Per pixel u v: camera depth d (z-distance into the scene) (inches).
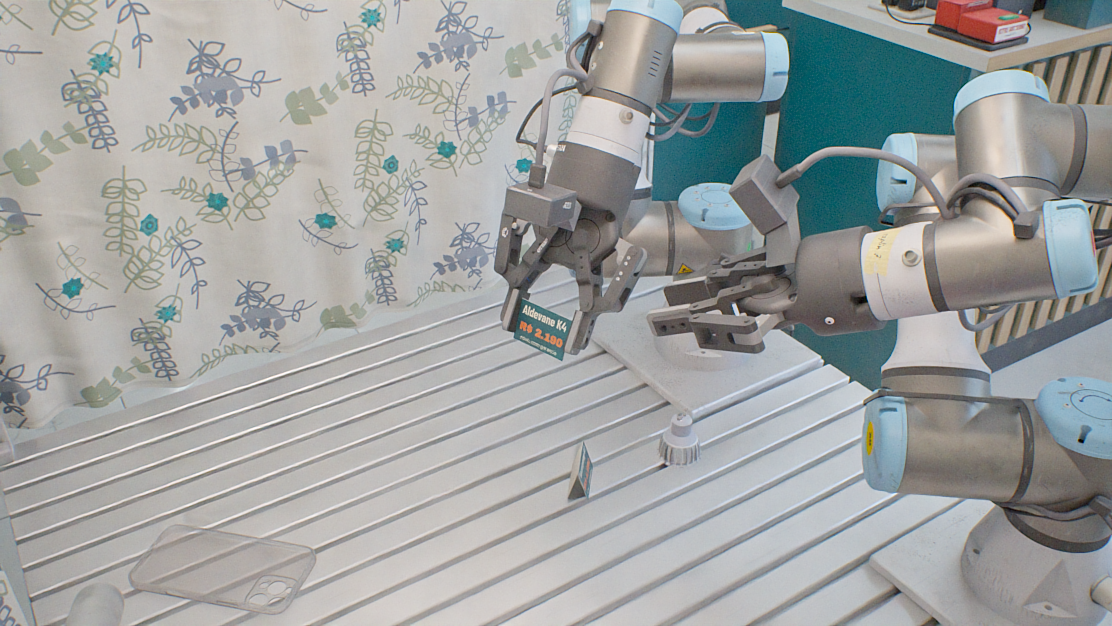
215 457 42.83
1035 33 74.99
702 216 44.23
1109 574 33.68
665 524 39.25
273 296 47.87
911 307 26.26
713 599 36.42
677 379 46.73
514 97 51.58
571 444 43.90
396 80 46.87
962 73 72.53
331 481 41.70
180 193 43.90
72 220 41.85
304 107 45.00
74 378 44.97
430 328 51.92
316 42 43.45
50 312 43.02
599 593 36.23
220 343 48.63
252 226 45.81
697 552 37.96
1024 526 33.48
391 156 48.24
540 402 46.58
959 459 31.58
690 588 36.42
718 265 44.97
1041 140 25.57
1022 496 32.04
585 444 43.49
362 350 50.13
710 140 89.88
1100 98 82.50
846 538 38.56
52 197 40.76
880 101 79.93
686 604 35.78
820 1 83.17
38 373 43.96
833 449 43.20
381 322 104.95
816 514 39.70
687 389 46.05
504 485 41.24
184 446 43.48
